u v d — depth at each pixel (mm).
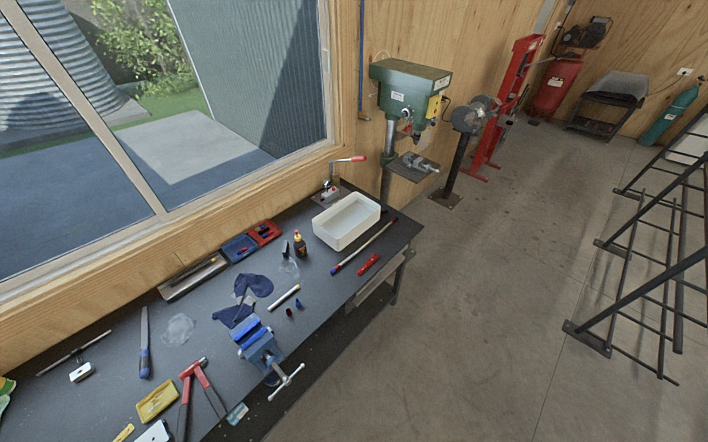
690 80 3642
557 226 2806
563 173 3533
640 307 2159
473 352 1879
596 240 2664
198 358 977
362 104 1626
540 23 4306
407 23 1564
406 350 1883
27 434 829
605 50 3993
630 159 3815
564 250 2570
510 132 4380
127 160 932
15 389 912
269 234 1395
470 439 1538
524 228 2776
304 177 1543
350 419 1593
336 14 1193
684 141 3565
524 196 3163
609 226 2821
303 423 1576
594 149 4014
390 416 1607
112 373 942
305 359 1626
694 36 3449
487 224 2808
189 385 902
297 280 1223
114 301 1099
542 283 2297
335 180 1621
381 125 1885
